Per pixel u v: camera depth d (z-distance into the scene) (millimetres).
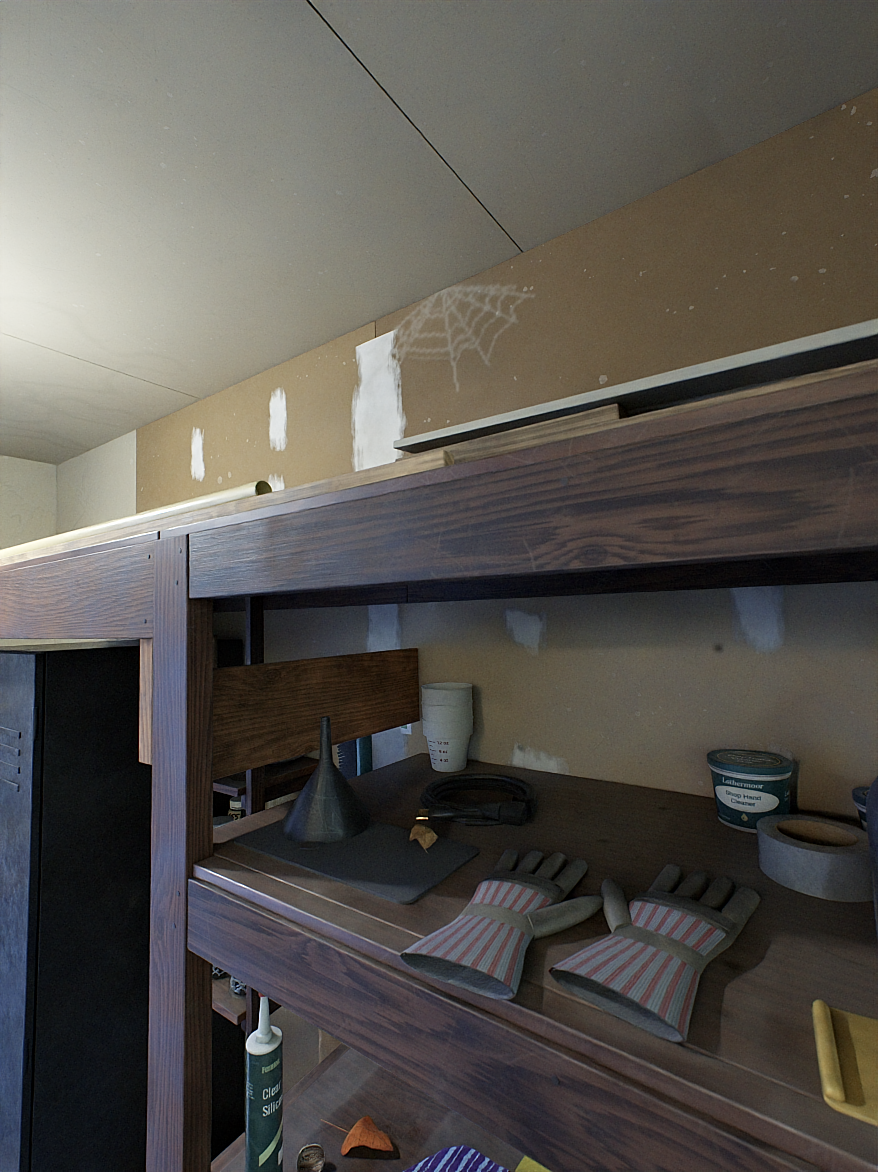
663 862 676
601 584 990
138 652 1416
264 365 1637
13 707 1296
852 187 833
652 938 495
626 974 444
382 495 534
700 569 895
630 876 643
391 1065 501
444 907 586
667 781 952
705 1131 352
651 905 543
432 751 1103
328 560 575
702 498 366
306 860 702
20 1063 1183
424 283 1259
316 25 712
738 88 816
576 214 1057
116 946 1334
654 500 384
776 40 751
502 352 1178
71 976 1255
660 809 855
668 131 883
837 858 582
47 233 1071
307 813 774
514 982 447
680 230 974
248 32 719
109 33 717
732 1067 375
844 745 811
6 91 791
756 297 900
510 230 1095
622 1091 382
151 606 787
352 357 1447
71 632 941
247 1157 751
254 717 906
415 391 1316
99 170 927
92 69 762
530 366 1138
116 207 1009
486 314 1206
